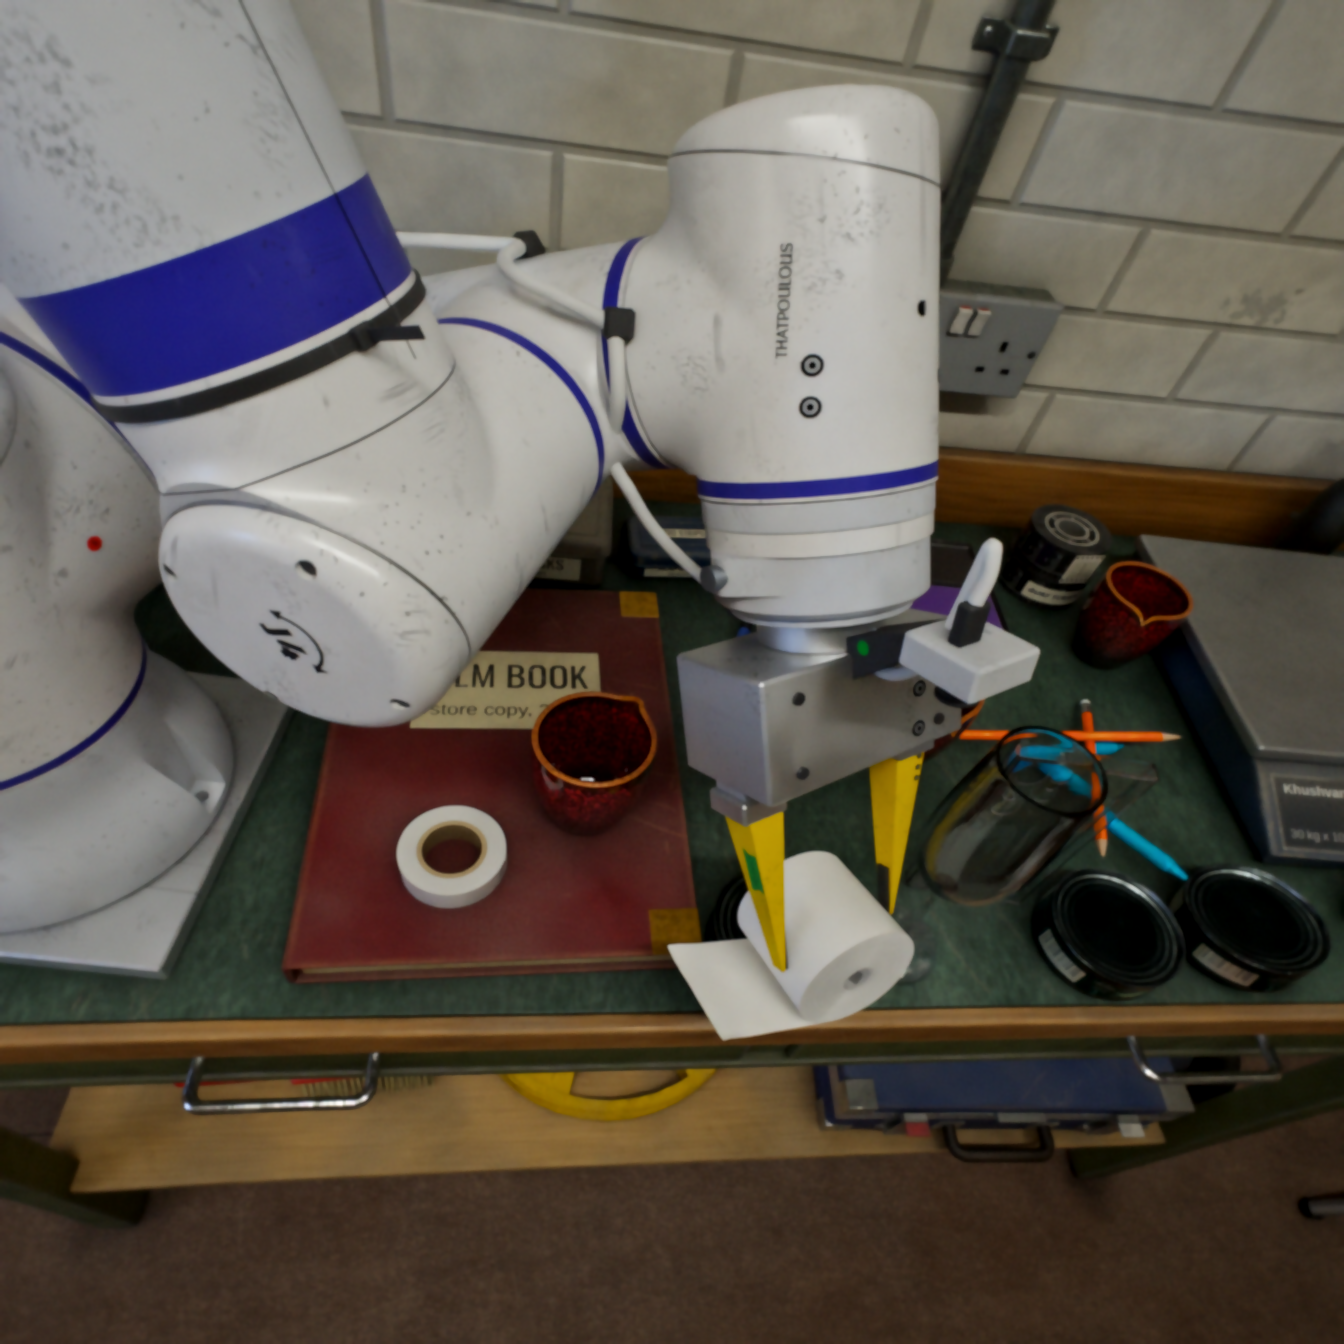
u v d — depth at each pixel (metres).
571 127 0.589
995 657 0.313
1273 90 0.600
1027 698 0.724
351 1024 0.479
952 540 0.857
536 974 0.512
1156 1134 1.133
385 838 0.528
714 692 0.371
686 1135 1.053
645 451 0.361
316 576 0.240
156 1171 0.956
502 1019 0.492
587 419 0.331
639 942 0.507
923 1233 1.235
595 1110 1.018
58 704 0.405
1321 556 0.819
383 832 0.530
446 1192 1.187
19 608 0.364
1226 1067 1.283
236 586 0.256
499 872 0.508
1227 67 0.587
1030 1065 1.047
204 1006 0.475
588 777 0.567
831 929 0.429
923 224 0.303
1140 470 0.845
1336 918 0.620
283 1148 0.986
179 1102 1.002
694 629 0.723
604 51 0.557
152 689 0.477
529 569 0.311
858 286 0.297
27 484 0.354
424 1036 0.482
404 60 0.554
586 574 0.726
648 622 0.683
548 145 0.597
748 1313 1.145
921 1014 0.528
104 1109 0.987
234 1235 1.125
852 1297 1.173
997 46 0.561
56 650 0.391
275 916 0.513
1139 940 0.551
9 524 0.347
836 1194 1.252
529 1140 1.025
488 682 0.620
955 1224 1.249
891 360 0.310
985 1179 1.294
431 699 0.278
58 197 0.188
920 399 0.324
